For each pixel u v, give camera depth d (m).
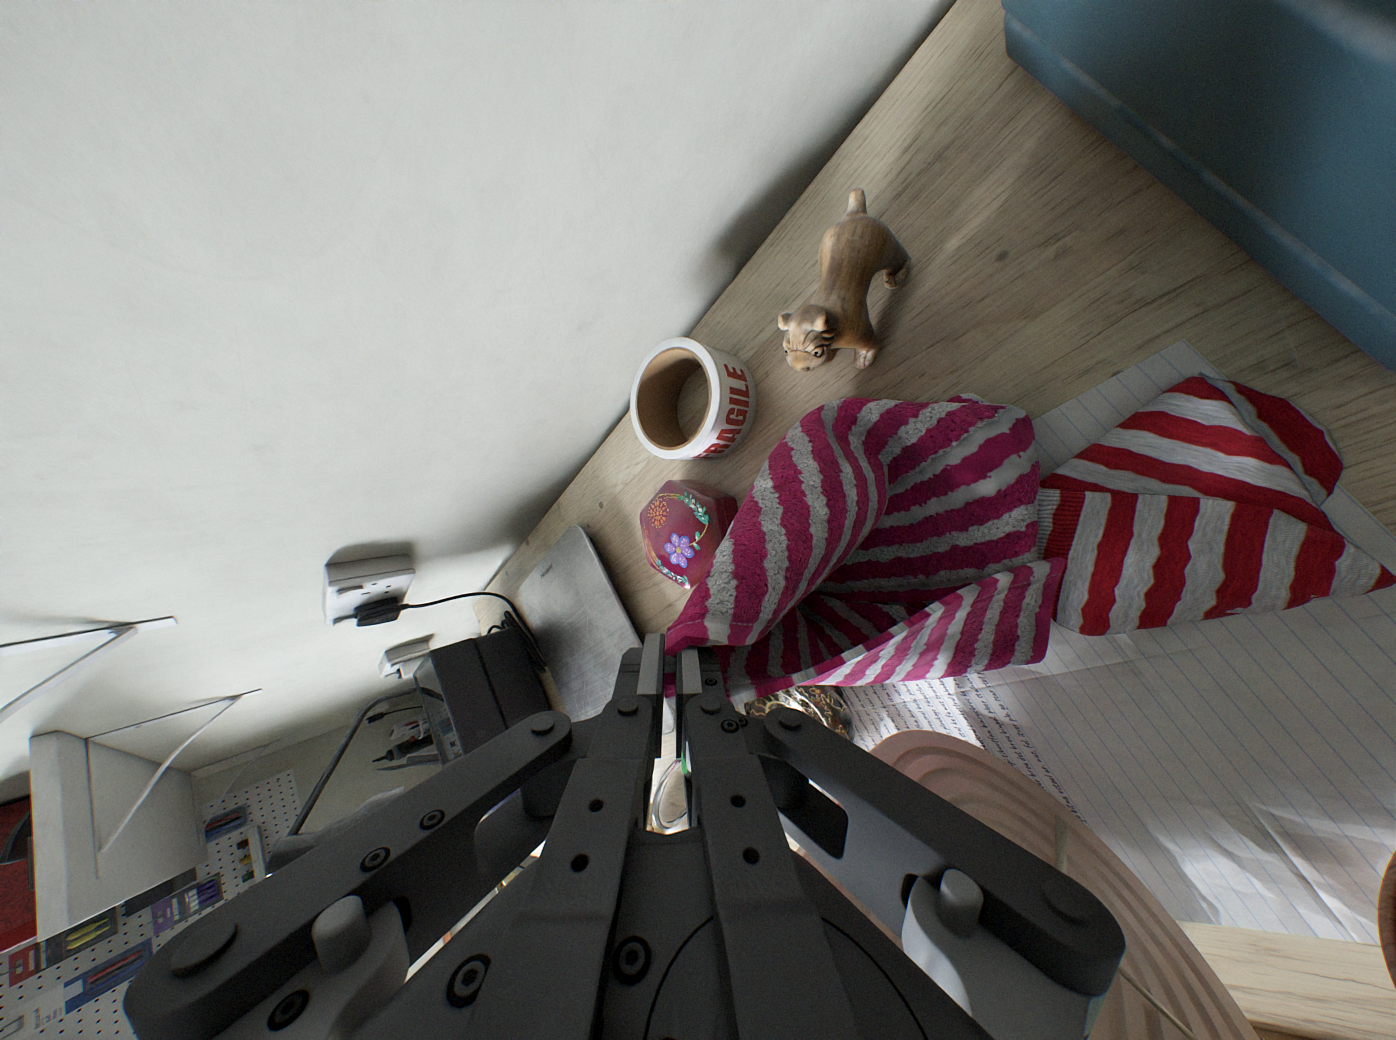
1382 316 0.125
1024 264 0.197
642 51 0.183
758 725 0.097
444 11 0.150
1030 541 0.186
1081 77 0.159
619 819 0.061
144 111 0.142
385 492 0.390
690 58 0.192
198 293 0.194
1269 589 0.153
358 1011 0.051
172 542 0.332
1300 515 0.152
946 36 0.204
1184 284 0.166
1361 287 0.123
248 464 0.294
